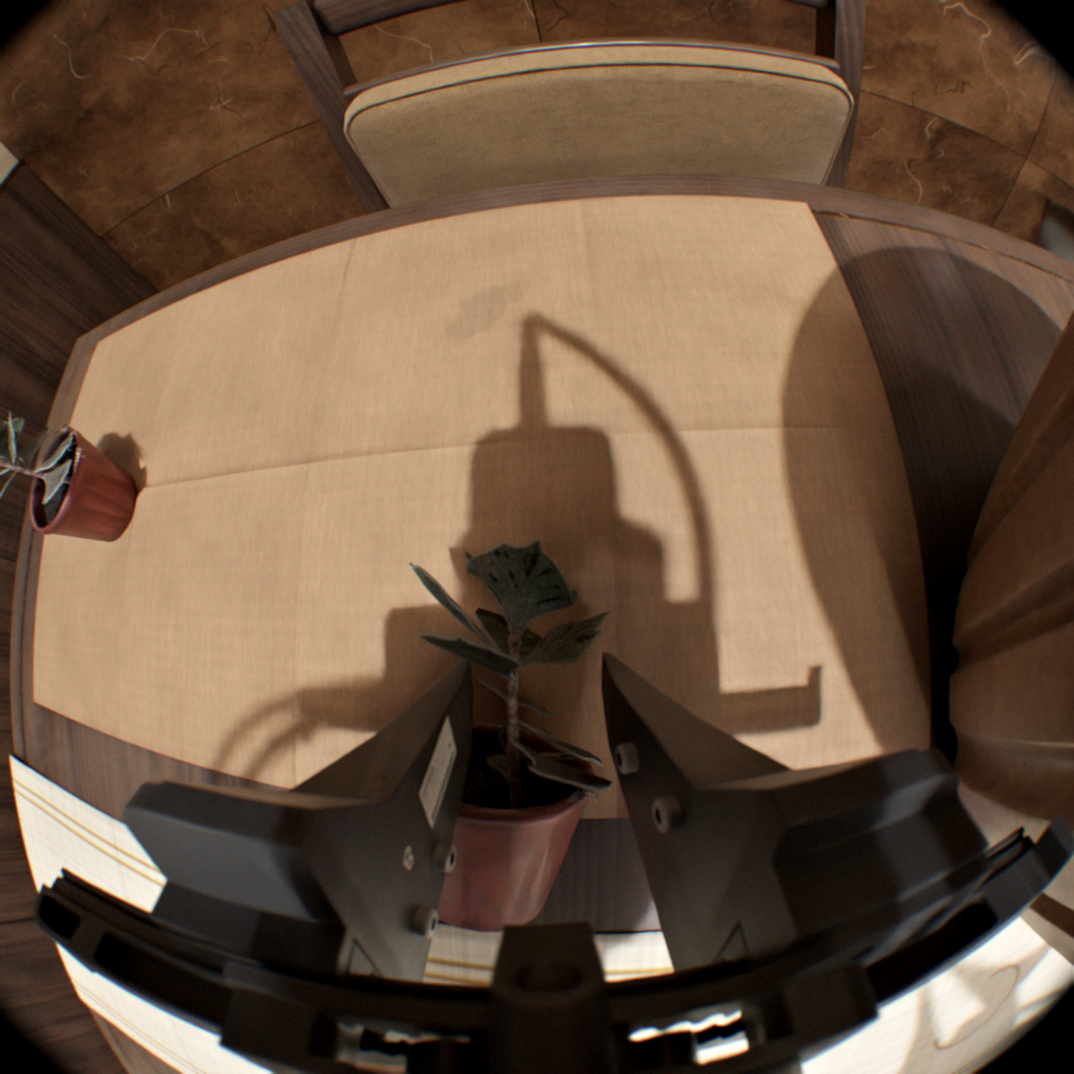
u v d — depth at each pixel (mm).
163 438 229
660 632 165
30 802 194
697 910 61
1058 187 352
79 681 204
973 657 114
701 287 195
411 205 245
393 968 58
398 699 174
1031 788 62
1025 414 97
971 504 155
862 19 148
